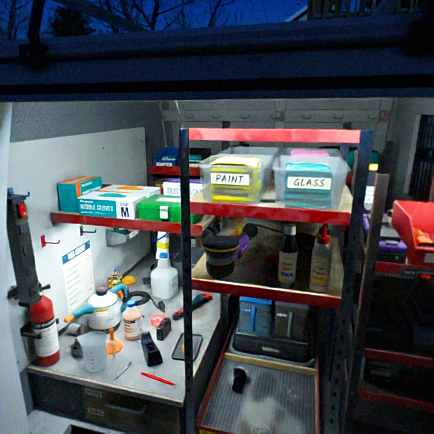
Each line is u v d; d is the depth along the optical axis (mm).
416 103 1683
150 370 1372
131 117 2058
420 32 636
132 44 817
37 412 1443
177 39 788
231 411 1369
